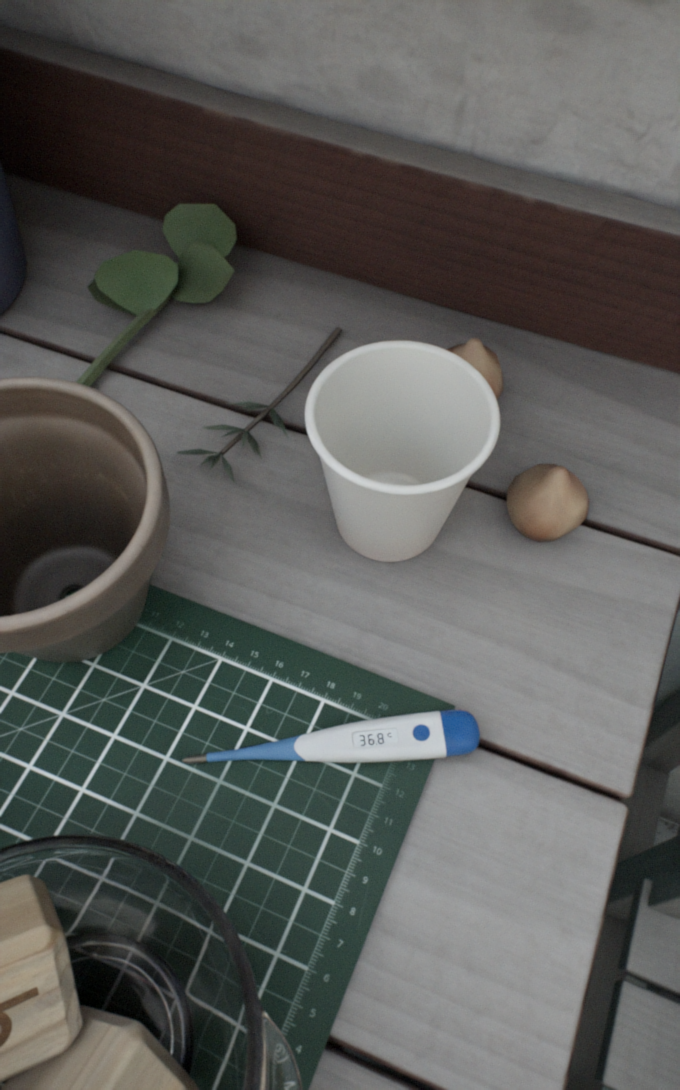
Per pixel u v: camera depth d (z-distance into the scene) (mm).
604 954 841
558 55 391
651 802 909
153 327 500
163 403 475
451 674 403
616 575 429
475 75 412
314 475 454
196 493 448
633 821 899
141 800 371
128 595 325
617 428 472
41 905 285
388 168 442
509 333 502
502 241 454
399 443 431
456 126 437
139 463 353
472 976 345
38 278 516
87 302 508
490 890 359
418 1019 338
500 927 353
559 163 433
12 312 503
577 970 347
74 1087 269
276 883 356
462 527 441
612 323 473
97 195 539
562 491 408
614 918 856
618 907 812
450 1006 340
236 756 376
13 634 304
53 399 358
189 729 386
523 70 402
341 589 423
